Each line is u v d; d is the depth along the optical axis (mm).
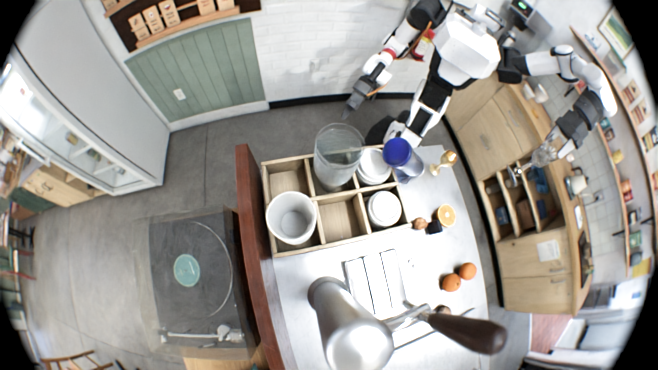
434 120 891
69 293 786
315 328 429
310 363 392
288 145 1626
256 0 786
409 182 590
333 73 1497
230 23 880
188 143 1560
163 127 1436
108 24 450
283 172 552
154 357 873
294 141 1644
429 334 424
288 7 891
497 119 1189
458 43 520
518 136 1024
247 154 412
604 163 454
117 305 963
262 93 1531
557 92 799
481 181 1558
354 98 779
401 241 525
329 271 484
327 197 473
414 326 442
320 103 1812
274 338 293
